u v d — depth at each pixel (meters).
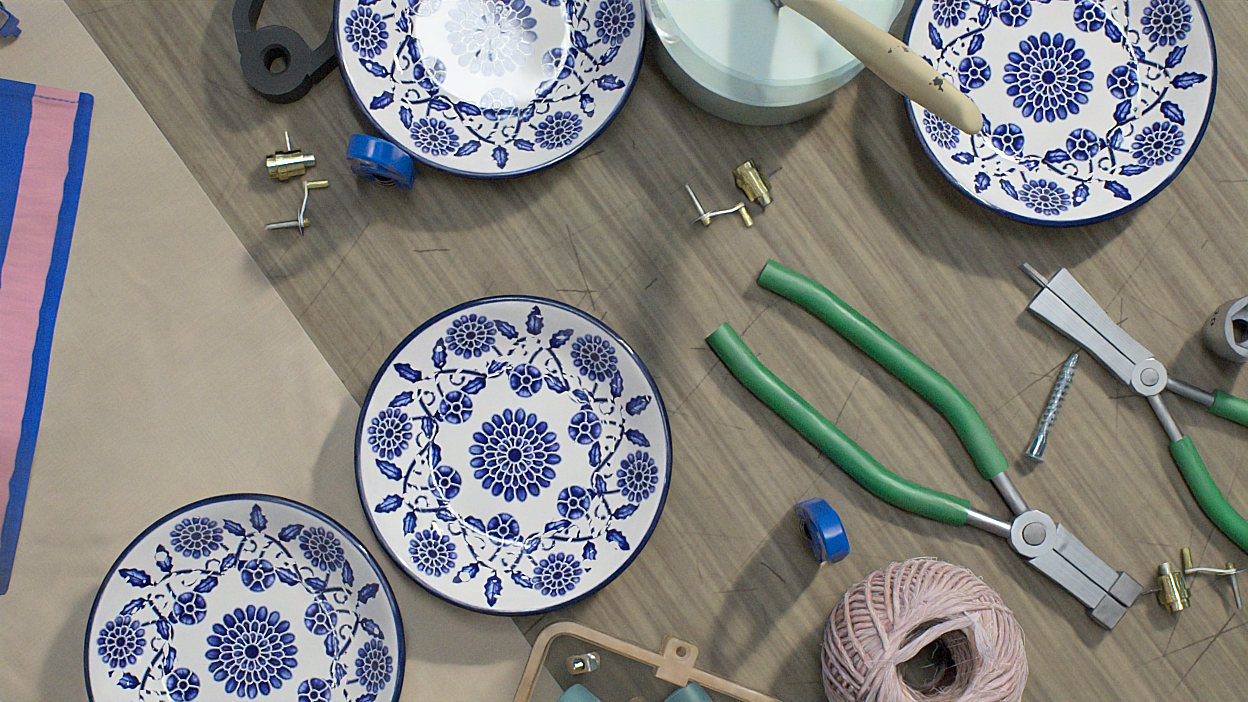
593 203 0.866
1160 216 0.866
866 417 0.862
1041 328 0.864
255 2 0.855
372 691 0.832
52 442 0.860
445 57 0.858
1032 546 0.847
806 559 0.858
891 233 0.866
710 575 0.858
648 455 0.836
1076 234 0.866
